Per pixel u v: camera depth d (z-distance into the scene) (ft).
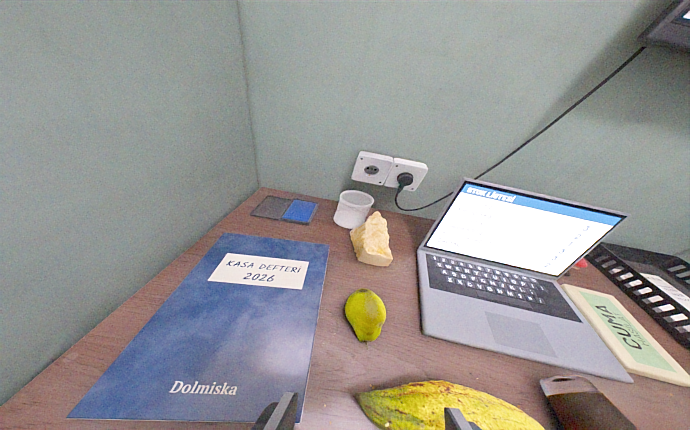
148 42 0.782
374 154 1.646
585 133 1.398
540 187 1.742
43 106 0.586
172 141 1.010
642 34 0.936
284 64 1.307
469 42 1.132
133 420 0.682
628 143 1.413
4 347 0.667
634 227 1.938
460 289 1.339
